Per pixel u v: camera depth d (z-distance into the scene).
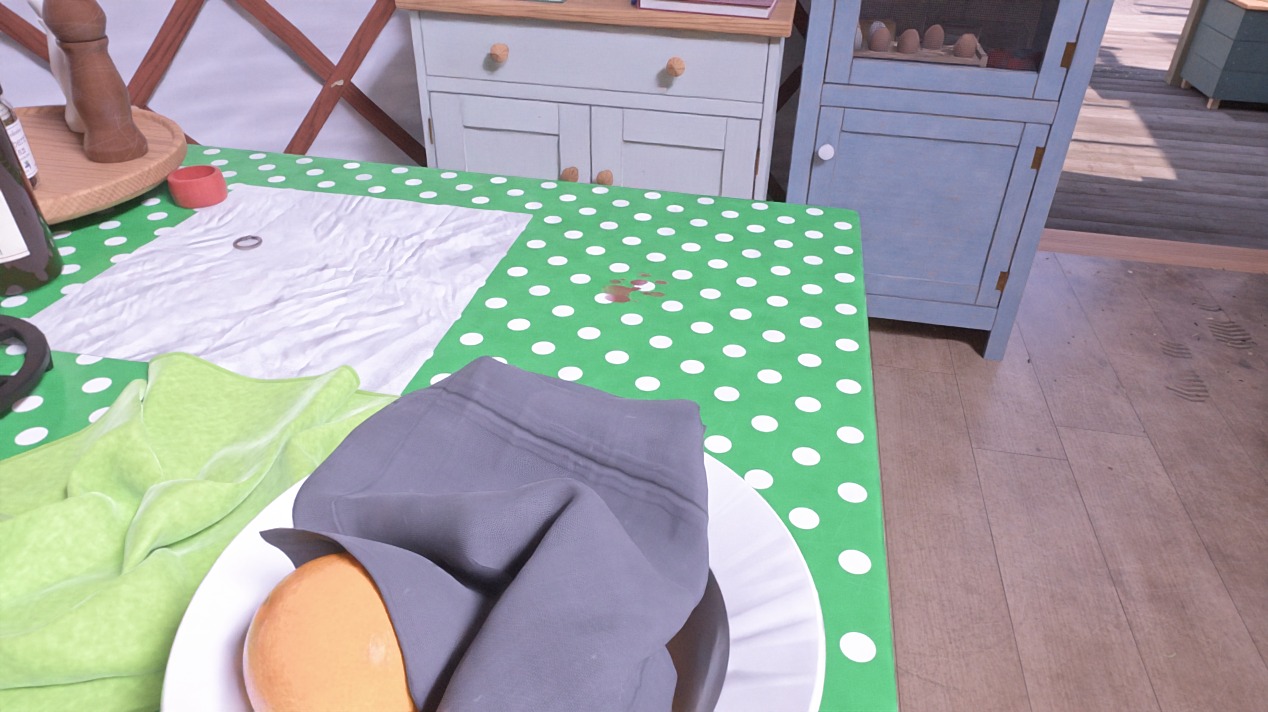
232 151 0.943
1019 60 1.718
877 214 1.881
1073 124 1.699
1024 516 1.564
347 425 0.508
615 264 0.740
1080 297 2.297
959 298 1.946
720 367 0.609
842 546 0.463
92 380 0.571
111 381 0.570
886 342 2.068
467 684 0.243
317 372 0.585
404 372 0.589
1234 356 2.065
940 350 2.044
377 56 1.936
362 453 0.379
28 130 0.870
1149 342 2.108
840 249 0.781
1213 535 1.538
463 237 0.774
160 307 0.652
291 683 0.256
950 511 1.569
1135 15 5.751
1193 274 2.438
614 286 0.705
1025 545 1.502
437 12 1.504
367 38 1.859
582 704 0.236
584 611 0.261
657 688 0.323
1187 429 1.807
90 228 0.767
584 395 0.390
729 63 1.461
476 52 1.530
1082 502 1.602
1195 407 1.877
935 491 1.615
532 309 0.670
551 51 1.505
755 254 0.766
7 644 0.355
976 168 1.788
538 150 1.619
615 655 0.247
